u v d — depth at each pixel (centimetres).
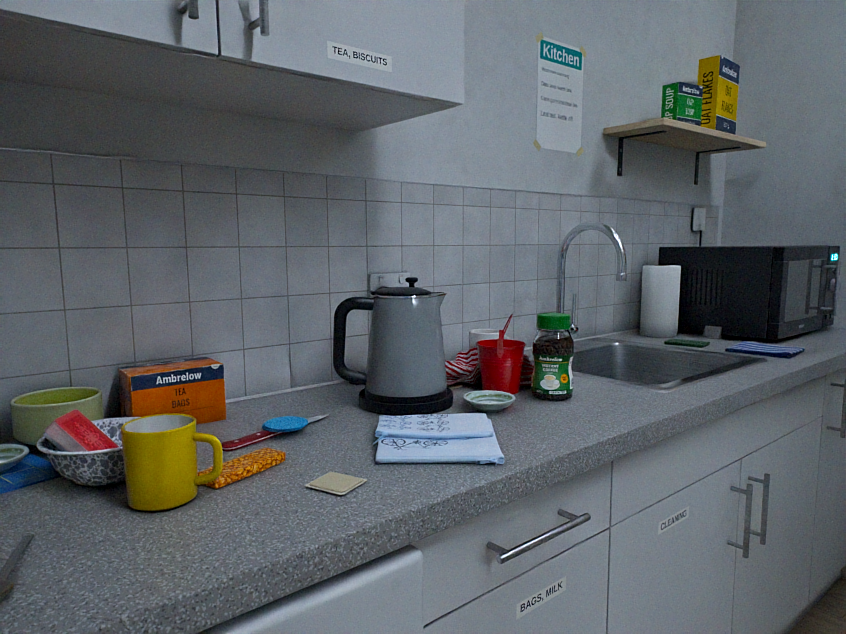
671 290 193.3
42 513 69.8
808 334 200.7
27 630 48.7
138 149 104.6
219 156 113.6
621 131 185.7
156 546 61.8
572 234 167.0
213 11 79.3
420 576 71.5
